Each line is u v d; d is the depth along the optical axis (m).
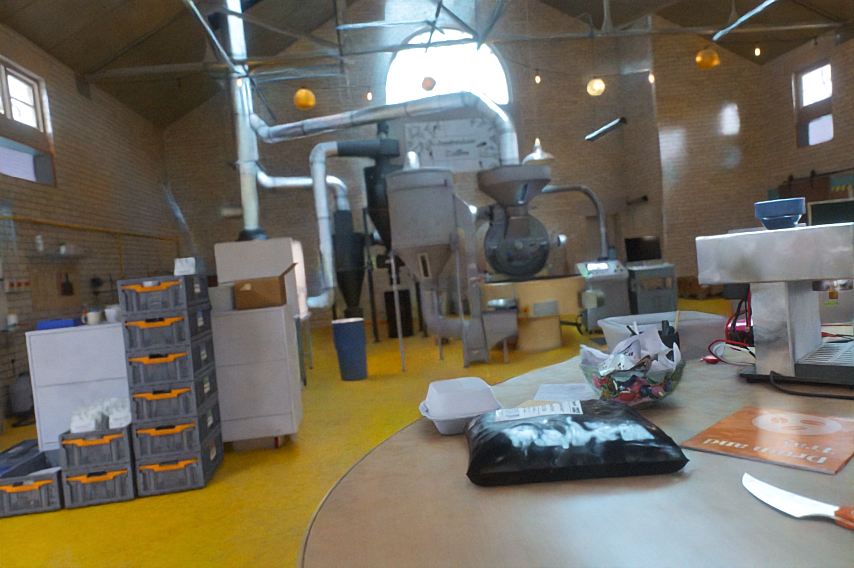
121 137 11.241
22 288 7.447
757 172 13.326
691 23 12.802
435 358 8.198
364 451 4.418
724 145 13.239
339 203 11.420
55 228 8.508
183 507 3.689
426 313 9.473
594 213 14.667
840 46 11.153
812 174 11.974
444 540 0.749
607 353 1.892
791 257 1.274
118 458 3.882
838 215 8.913
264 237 10.645
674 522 0.743
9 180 7.541
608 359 1.208
